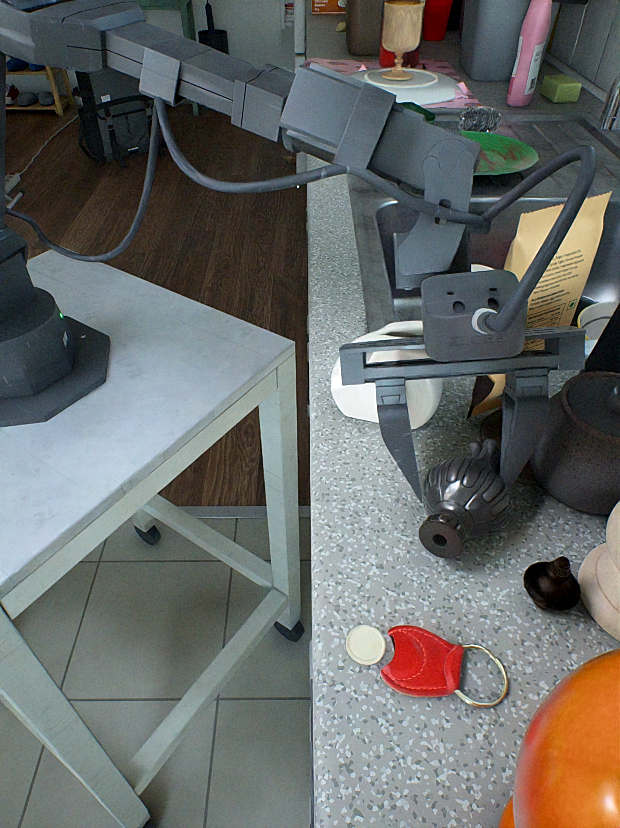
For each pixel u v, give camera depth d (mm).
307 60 1444
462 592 362
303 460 1669
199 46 383
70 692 1191
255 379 701
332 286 637
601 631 343
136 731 1136
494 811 276
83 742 701
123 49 369
